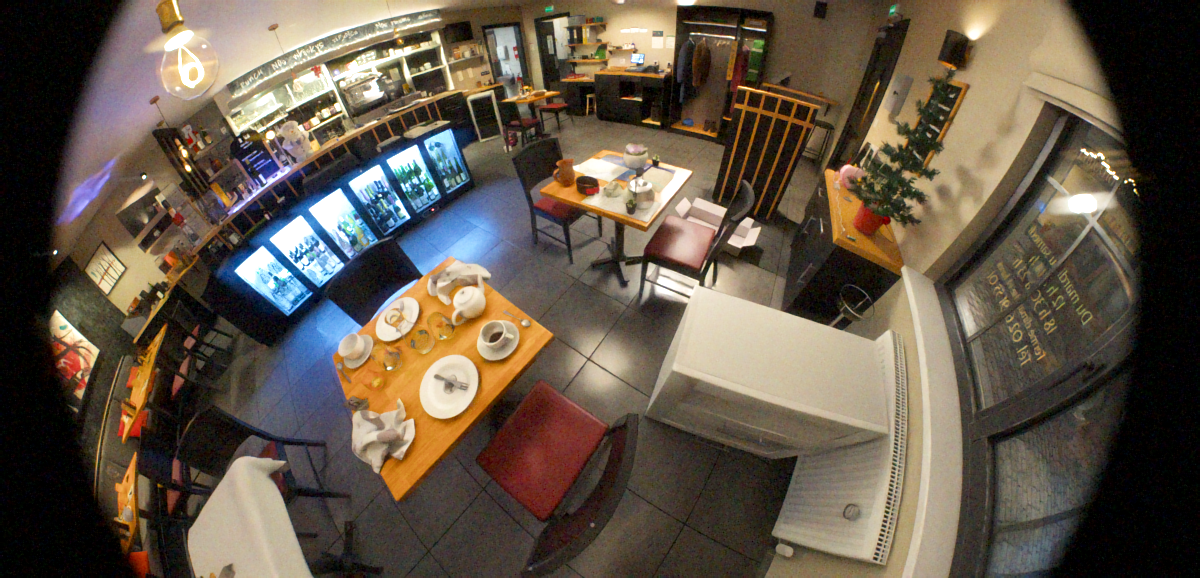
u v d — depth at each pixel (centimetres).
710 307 83.8
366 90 274.5
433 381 71.0
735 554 77.9
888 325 83.9
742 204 124.9
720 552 79.8
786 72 270.5
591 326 168.0
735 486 99.2
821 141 304.2
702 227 158.2
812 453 85.0
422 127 231.0
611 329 165.6
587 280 194.7
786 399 60.7
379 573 66.3
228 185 169.0
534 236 217.7
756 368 68.1
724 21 256.4
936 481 27.0
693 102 390.5
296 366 147.7
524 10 416.0
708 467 107.3
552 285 193.4
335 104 250.3
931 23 56.0
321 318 182.0
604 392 138.6
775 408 62.3
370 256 109.0
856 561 36.1
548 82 532.7
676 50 304.7
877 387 56.7
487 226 250.8
